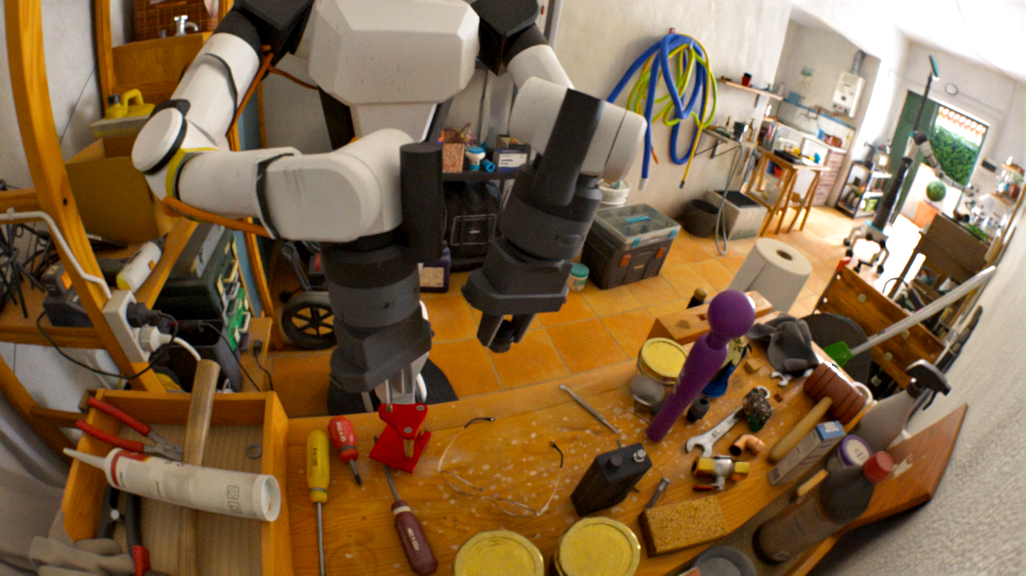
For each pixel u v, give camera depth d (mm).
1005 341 331
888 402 461
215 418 389
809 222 3808
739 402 576
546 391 578
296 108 1847
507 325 447
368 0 484
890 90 3854
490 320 421
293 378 1390
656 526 361
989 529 78
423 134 655
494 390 1540
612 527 320
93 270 354
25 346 421
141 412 341
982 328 611
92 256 354
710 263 2691
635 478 364
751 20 2518
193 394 351
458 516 382
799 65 4726
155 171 296
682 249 2824
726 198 3085
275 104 1792
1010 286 523
